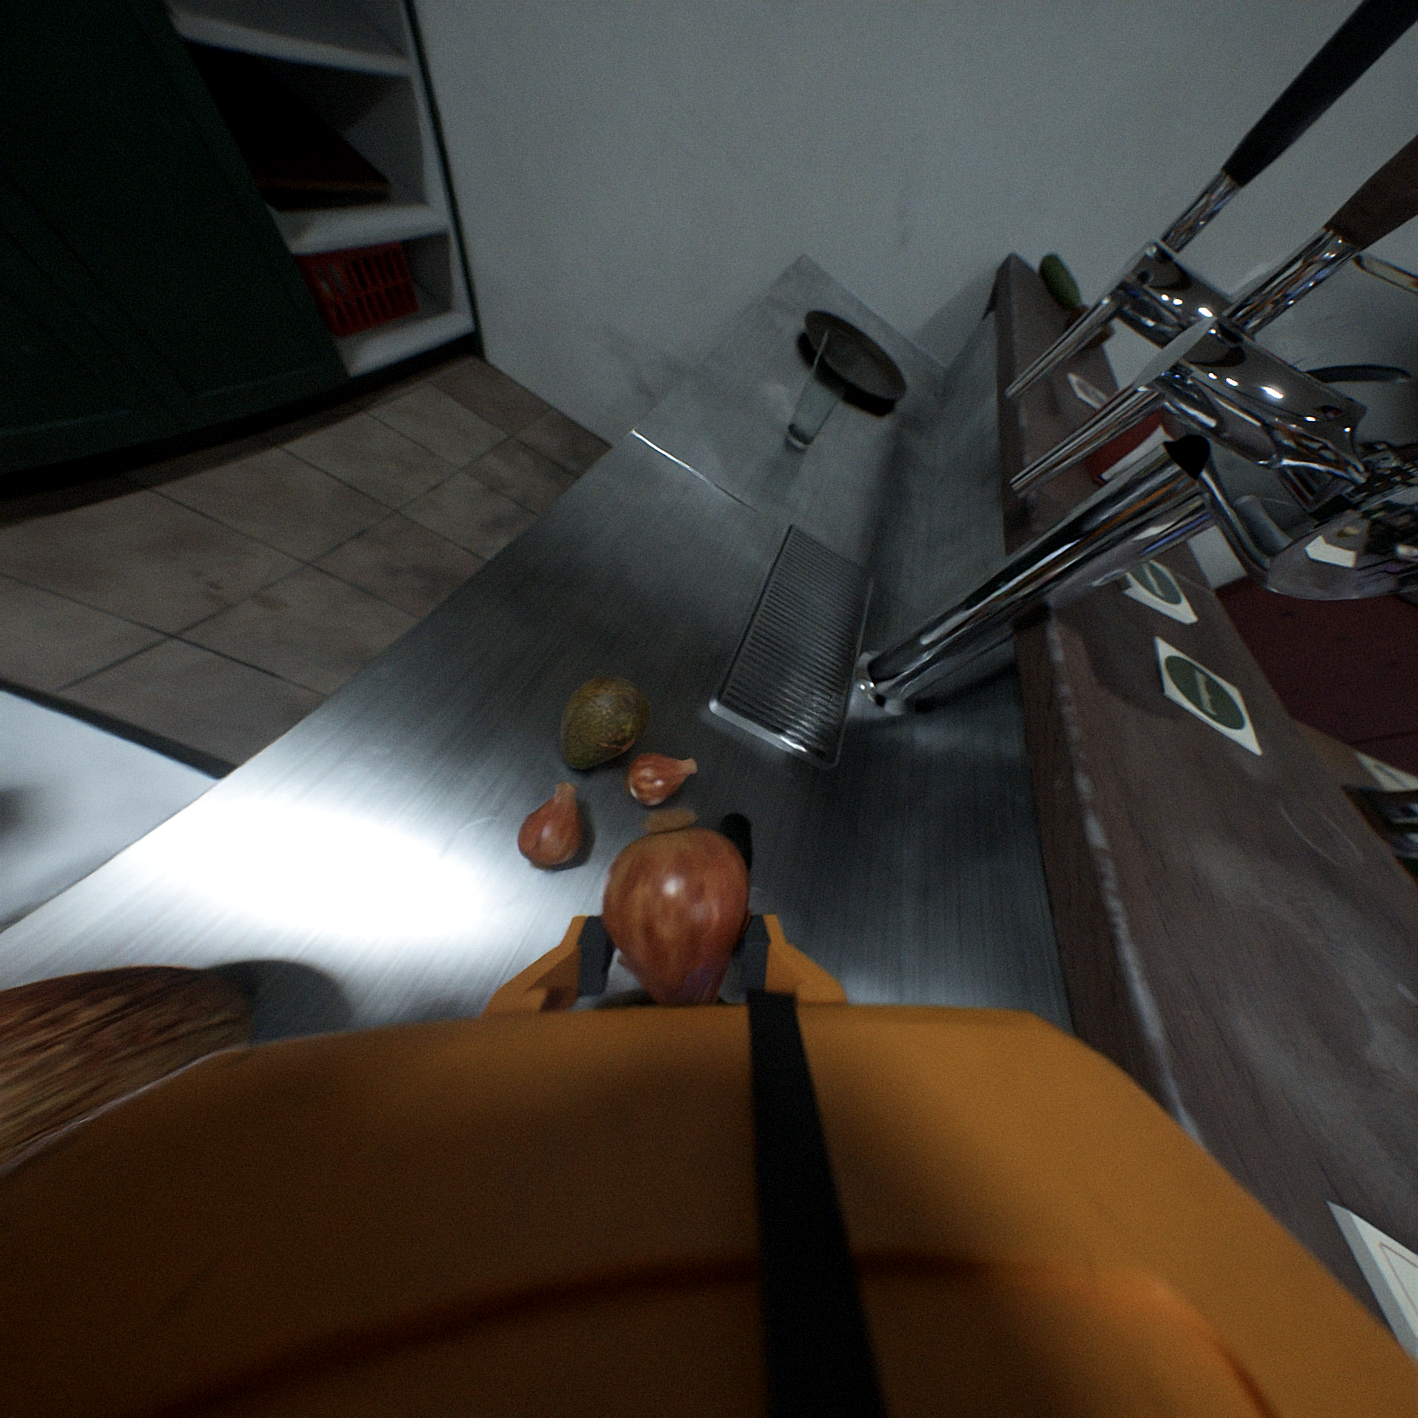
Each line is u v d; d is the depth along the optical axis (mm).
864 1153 72
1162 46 1041
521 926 315
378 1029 90
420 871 307
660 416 681
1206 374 231
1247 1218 74
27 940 249
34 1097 167
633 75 1244
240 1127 75
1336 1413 61
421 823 320
